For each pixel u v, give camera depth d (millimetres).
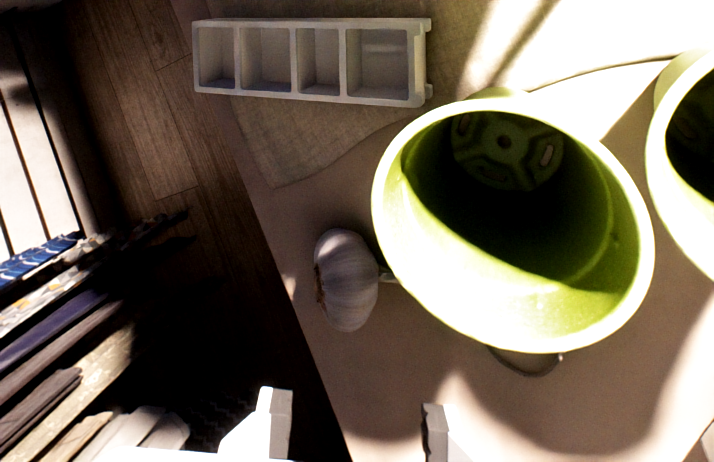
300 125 388
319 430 1334
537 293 246
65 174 1500
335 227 381
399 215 261
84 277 1001
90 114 1623
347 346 381
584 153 246
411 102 315
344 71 333
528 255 270
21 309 926
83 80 1629
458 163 335
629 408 308
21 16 1603
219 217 1436
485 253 275
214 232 1445
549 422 326
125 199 1578
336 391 386
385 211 249
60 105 1580
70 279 1006
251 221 1393
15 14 1588
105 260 1035
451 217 293
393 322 365
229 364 1443
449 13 339
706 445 288
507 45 325
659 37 291
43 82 1568
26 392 939
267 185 403
